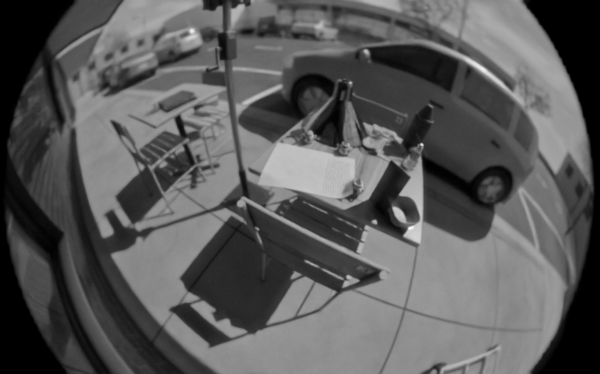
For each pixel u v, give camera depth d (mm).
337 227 800
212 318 828
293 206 855
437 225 1388
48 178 453
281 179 567
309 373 668
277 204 1413
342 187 562
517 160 966
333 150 688
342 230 792
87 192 1214
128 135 697
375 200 519
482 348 532
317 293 1003
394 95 1492
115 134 2017
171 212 1233
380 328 850
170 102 900
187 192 1402
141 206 1246
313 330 851
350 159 661
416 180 630
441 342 709
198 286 942
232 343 749
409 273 1097
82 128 2388
